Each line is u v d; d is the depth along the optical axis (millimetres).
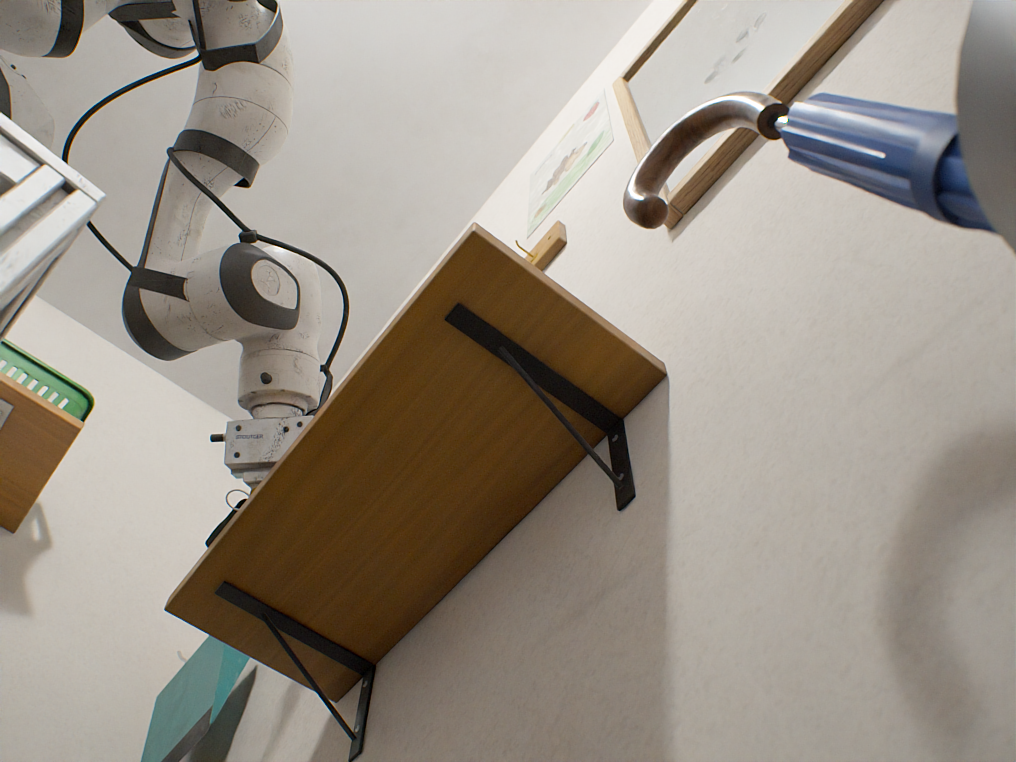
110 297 2152
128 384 2151
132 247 2095
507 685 799
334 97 1941
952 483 525
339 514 958
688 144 718
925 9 878
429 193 2040
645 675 654
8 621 1546
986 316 578
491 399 895
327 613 1022
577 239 1357
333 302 2161
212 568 992
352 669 1056
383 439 916
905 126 446
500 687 807
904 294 660
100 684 1579
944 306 617
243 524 965
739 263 897
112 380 2125
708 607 640
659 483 787
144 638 1704
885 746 461
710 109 691
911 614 496
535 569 880
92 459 1922
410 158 2003
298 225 2073
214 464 2156
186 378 2254
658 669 646
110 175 2015
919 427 572
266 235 2083
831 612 545
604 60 1899
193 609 1020
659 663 649
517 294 844
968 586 476
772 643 570
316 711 1132
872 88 876
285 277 1043
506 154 2000
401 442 918
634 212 676
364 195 2041
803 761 498
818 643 539
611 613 734
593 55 1904
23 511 1645
